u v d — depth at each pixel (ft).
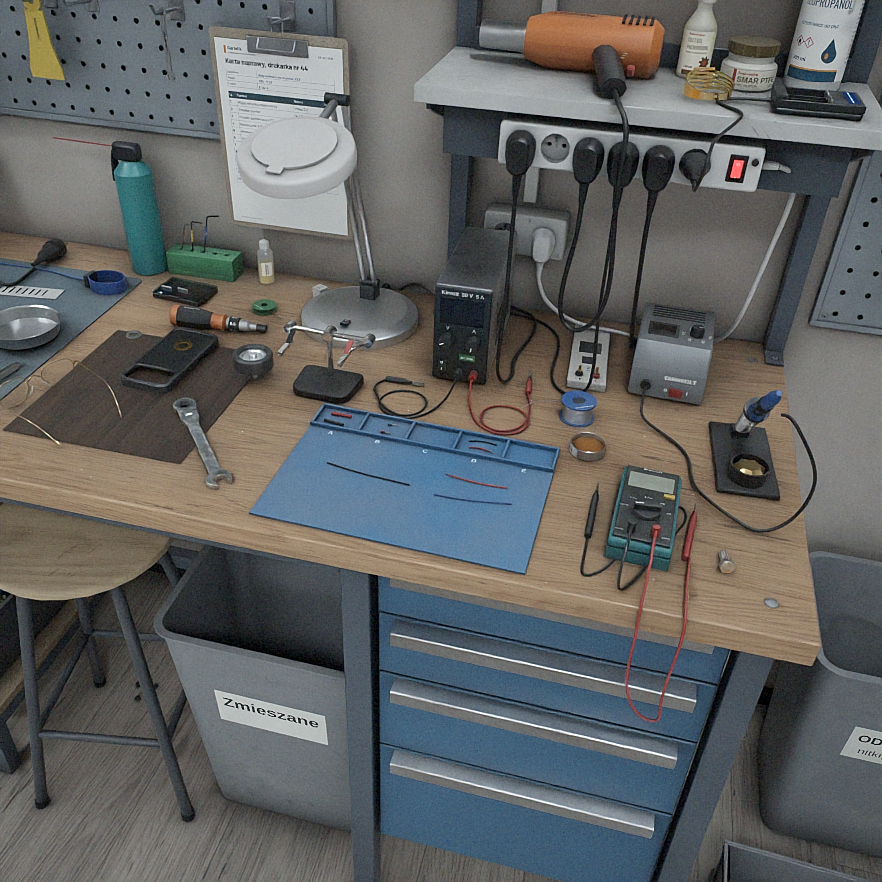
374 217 5.029
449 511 3.596
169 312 4.912
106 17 4.699
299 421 4.096
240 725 5.055
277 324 4.843
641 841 4.286
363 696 4.094
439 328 4.258
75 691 6.361
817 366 4.879
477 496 3.680
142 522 3.624
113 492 3.636
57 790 5.731
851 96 3.502
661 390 4.319
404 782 4.508
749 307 4.782
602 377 4.419
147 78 4.838
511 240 3.900
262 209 4.941
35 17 4.626
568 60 3.837
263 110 4.607
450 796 4.476
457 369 4.350
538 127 3.648
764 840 5.618
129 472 3.746
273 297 5.103
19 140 5.323
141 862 5.365
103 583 4.474
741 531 3.572
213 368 4.438
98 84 4.931
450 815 4.577
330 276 5.325
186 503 3.595
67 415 4.062
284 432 4.021
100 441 3.909
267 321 4.867
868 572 5.287
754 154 3.500
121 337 4.658
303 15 4.438
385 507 3.602
